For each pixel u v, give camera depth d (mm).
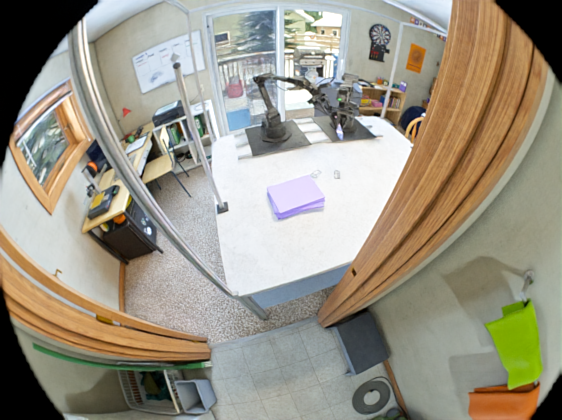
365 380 1131
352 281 588
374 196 1000
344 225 897
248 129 1311
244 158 1156
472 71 87
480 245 412
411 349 849
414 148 247
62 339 152
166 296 1454
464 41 72
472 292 454
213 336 1312
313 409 1012
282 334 1355
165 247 1721
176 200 2056
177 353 802
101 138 133
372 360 1037
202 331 1325
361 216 927
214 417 910
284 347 1299
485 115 109
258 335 1340
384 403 992
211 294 1503
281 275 768
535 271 200
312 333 1361
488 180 141
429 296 691
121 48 778
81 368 409
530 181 196
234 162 1136
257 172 1082
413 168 258
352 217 923
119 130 1644
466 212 190
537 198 183
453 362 517
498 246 341
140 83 1355
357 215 930
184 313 1391
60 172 673
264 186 1022
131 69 1123
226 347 1272
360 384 1115
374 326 1169
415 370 807
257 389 1099
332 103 1856
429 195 231
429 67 2228
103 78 931
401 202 311
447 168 185
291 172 1082
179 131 2078
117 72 1018
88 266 967
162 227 306
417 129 2796
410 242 312
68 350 375
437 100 164
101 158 1192
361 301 598
